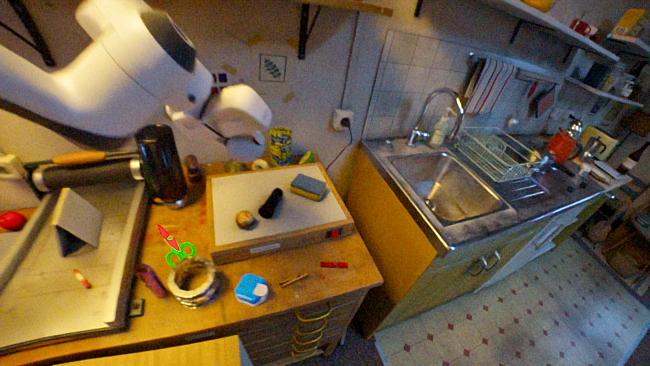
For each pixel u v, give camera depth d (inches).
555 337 53.03
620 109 74.91
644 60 52.43
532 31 37.73
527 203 35.27
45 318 14.95
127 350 18.37
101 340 15.90
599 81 44.11
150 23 8.23
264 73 29.04
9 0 15.89
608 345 51.90
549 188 39.67
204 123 15.90
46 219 21.19
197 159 33.50
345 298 26.01
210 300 20.21
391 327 52.02
